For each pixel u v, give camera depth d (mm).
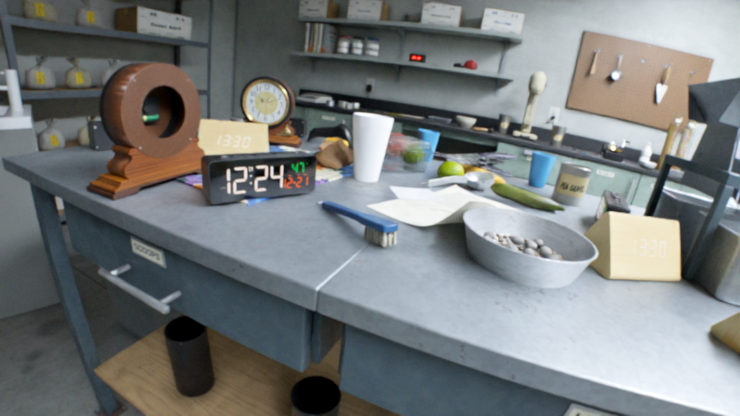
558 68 2438
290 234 443
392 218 553
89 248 545
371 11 2599
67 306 746
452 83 2767
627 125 2373
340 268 380
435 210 622
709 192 495
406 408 369
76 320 775
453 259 441
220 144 718
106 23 2140
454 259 441
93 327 1250
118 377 841
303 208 540
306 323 391
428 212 605
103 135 703
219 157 484
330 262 388
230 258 368
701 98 525
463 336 295
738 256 389
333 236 456
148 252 462
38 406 871
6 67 1654
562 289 401
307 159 572
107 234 502
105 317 1321
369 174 736
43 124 1949
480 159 958
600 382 256
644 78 2208
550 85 2498
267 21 3189
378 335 350
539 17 2369
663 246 458
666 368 274
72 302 758
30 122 1057
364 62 2979
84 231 535
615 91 2315
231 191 501
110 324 1291
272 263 367
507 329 312
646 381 257
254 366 991
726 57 1954
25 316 1198
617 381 256
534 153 946
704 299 418
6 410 831
